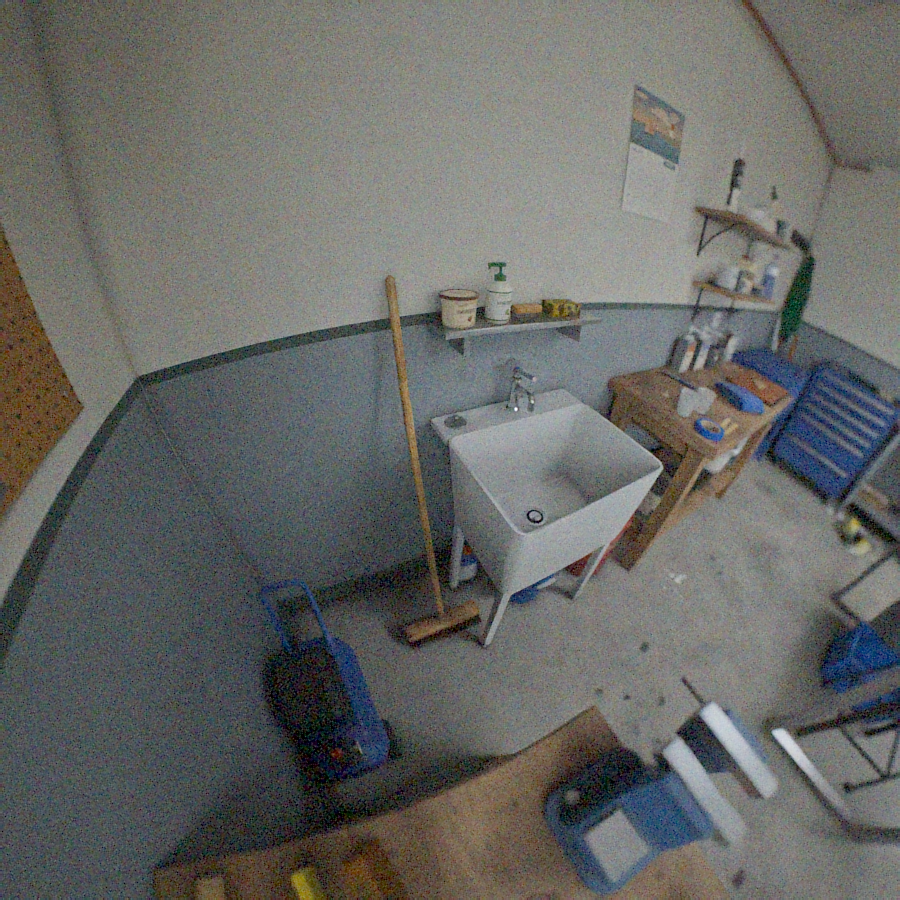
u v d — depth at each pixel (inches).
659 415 44.24
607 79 22.42
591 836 7.52
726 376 56.76
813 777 21.71
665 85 24.14
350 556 48.98
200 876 6.18
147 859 5.91
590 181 29.93
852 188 44.46
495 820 10.05
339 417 34.85
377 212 24.55
